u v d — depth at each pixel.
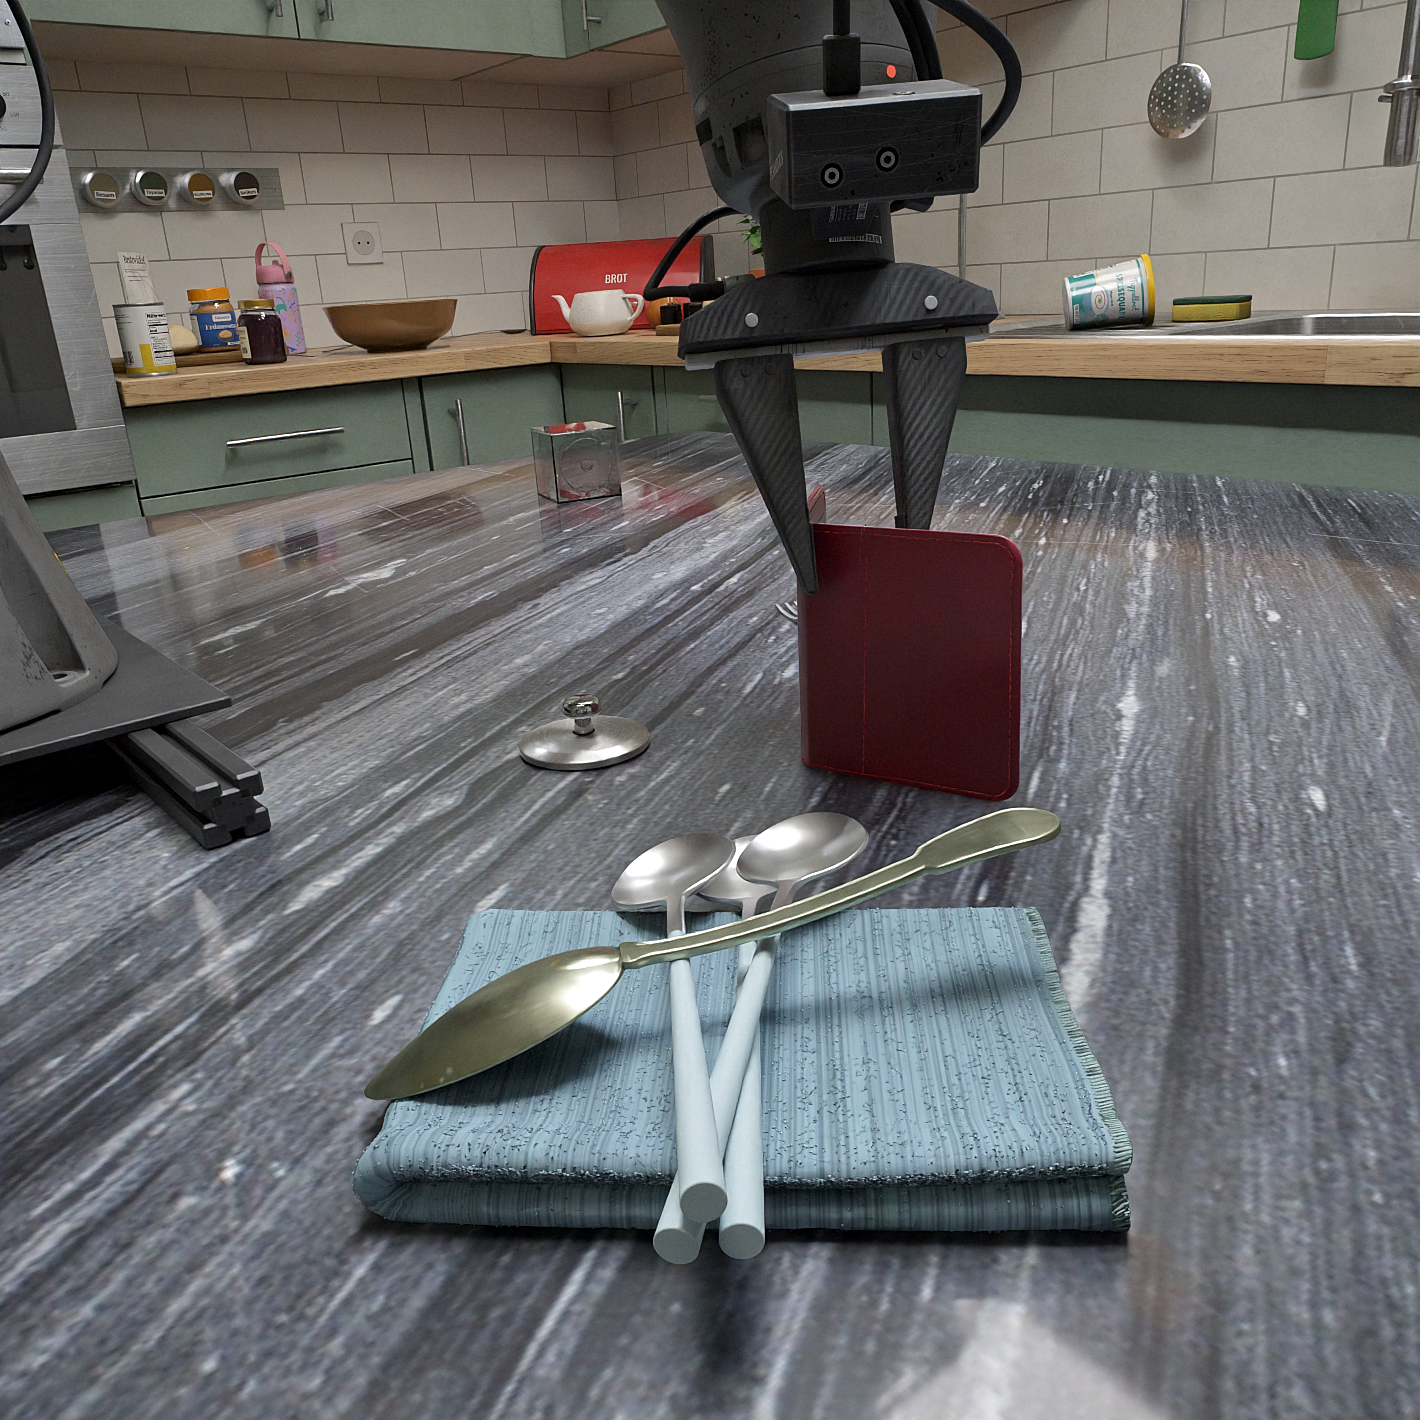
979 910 0.407
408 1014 0.403
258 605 0.959
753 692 0.691
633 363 2.109
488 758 0.618
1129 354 1.377
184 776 0.536
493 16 2.364
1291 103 1.744
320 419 2.087
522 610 0.897
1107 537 1.014
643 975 0.388
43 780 0.625
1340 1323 0.267
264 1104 0.362
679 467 1.525
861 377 1.757
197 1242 0.310
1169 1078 0.349
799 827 0.442
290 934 0.458
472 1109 0.329
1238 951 0.410
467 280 2.804
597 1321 0.279
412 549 1.134
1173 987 0.392
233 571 1.086
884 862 0.486
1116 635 0.754
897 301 0.508
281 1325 0.283
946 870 0.350
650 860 0.447
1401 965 0.396
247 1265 0.302
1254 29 1.757
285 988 0.422
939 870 0.350
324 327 2.621
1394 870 0.456
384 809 0.564
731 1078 0.298
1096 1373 0.259
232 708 0.718
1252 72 1.774
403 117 2.625
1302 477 1.301
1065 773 0.558
